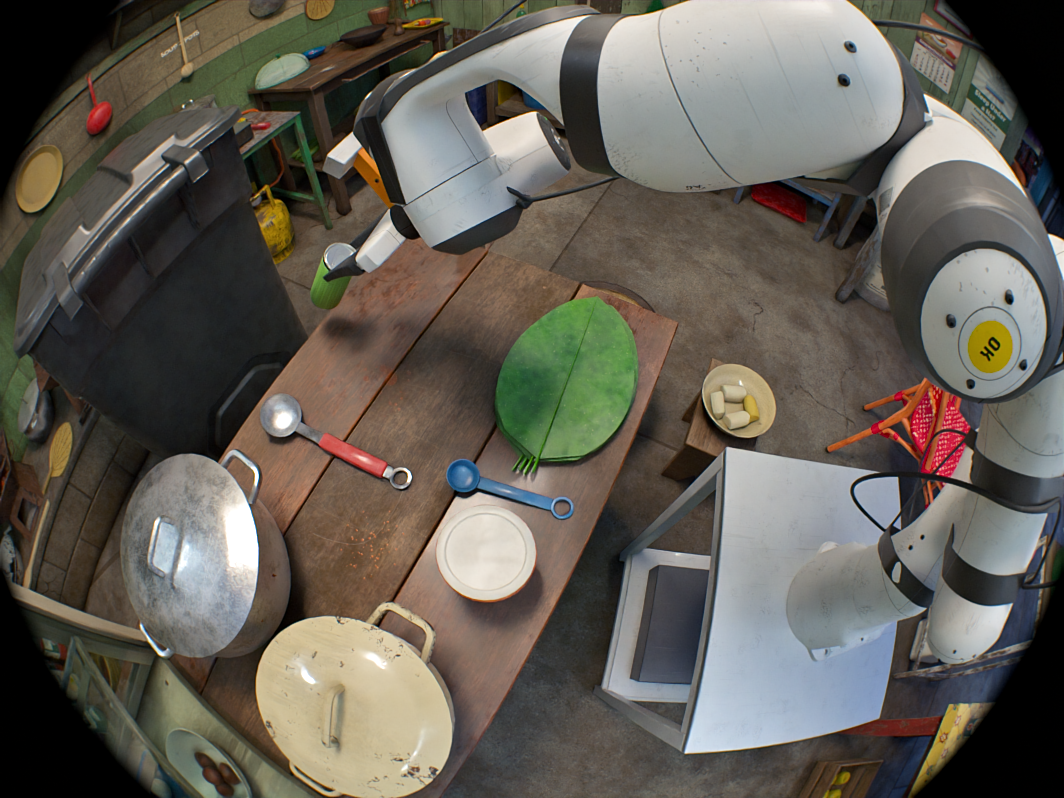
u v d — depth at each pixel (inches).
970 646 6.08
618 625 44.00
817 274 80.80
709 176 7.80
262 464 23.51
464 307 29.65
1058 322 2.41
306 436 24.06
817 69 4.59
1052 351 2.68
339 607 19.74
